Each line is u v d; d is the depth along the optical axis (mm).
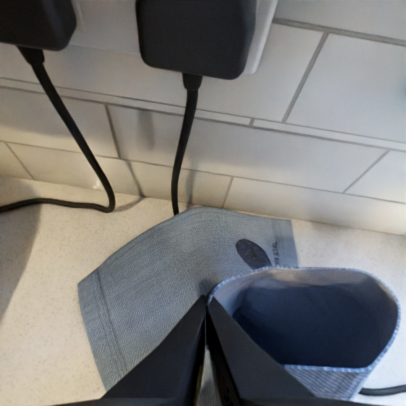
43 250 285
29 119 227
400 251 322
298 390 66
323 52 152
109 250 291
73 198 311
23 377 240
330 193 270
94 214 306
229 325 95
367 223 314
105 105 204
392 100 173
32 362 245
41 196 309
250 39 120
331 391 121
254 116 197
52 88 167
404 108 177
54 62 177
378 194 262
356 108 181
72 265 282
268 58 158
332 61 155
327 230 324
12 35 129
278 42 150
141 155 252
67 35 131
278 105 186
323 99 178
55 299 268
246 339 87
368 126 193
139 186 301
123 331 259
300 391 66
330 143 211
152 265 285
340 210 296
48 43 131
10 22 124
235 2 107
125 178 289
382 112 181
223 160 245
